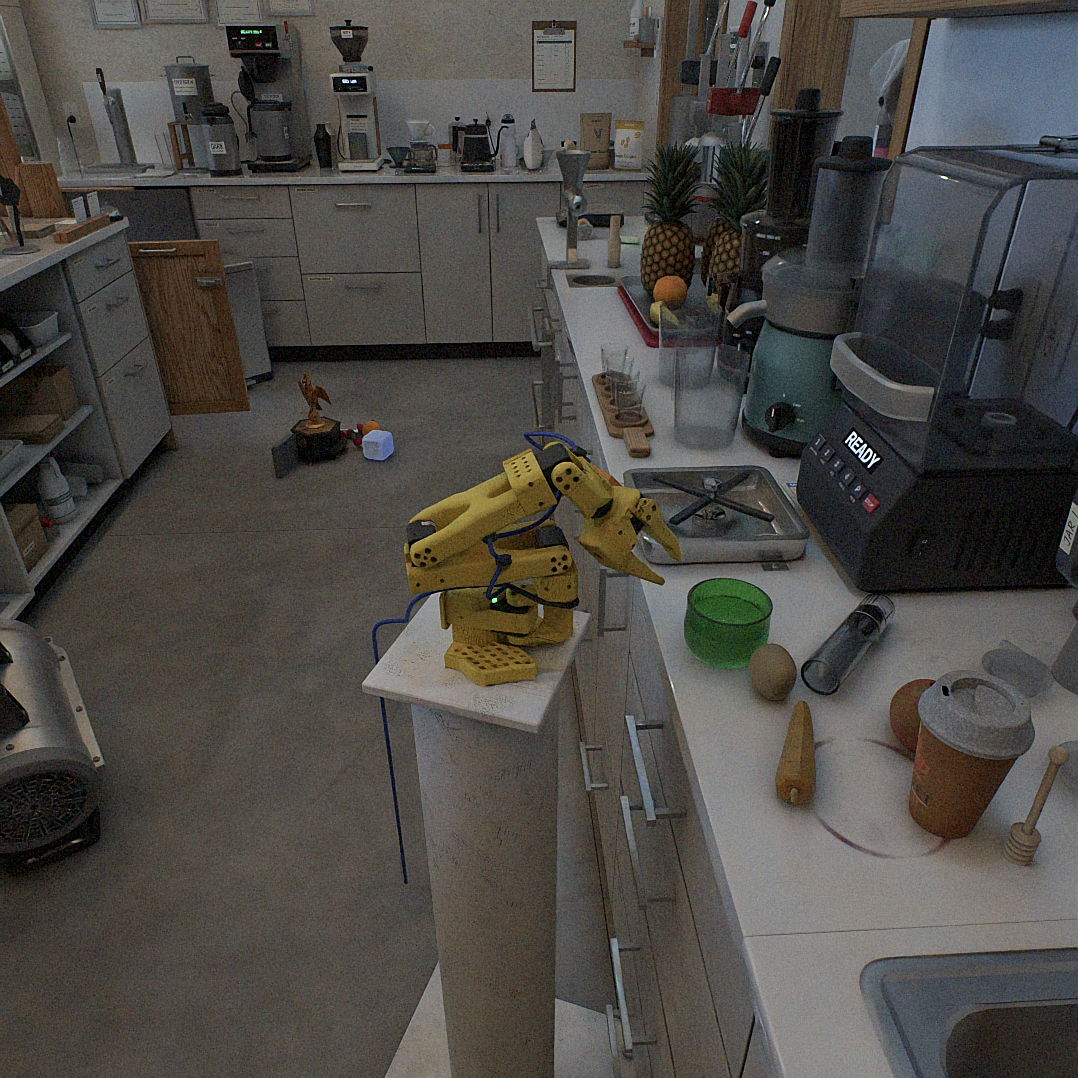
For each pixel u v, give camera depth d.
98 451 2.914
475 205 4.020
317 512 2.992
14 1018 1.436
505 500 0.684
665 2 3.574
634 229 2.765
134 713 2.093
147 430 3.165
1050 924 0.579
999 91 1.271
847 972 0.549
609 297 2.021
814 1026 0.519
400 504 3.041
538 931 0.957
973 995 0.534
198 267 3.227
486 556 0.713
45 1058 1.379
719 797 0.677
